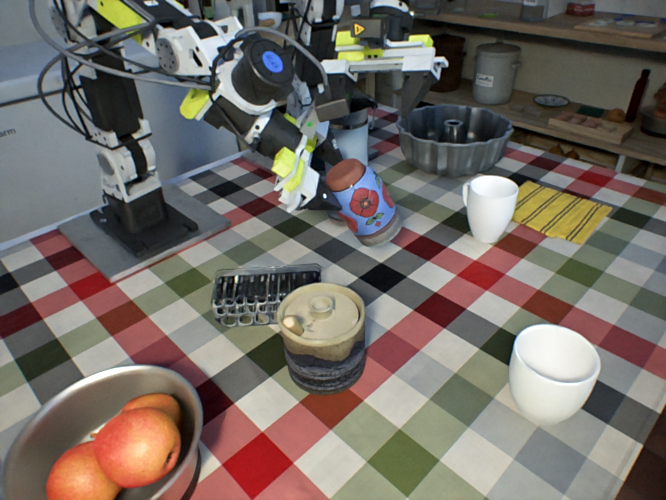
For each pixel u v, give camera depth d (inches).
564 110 87.95
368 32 24.53
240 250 34.87
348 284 31.38
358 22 24.42
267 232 36.70
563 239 34.76
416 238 35.44
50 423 20.61
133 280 32.41
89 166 63.81
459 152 39.83
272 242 35.58
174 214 37.53
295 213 38.85
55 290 31.79
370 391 24.43
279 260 33.74
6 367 26.48
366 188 26.95
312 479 20.78
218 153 77.16
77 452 18.67
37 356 27.07
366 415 23.29
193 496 20.33
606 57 84.37
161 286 31.80
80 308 30.26
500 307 29.17
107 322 29.15
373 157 46.99
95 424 22.37
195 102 24.02
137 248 33.88
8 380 25.73
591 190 40.42
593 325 27.71
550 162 44.93
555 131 80.19
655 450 51.38
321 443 22.15
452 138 43.19
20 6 71.35
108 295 31.21
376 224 28.10
